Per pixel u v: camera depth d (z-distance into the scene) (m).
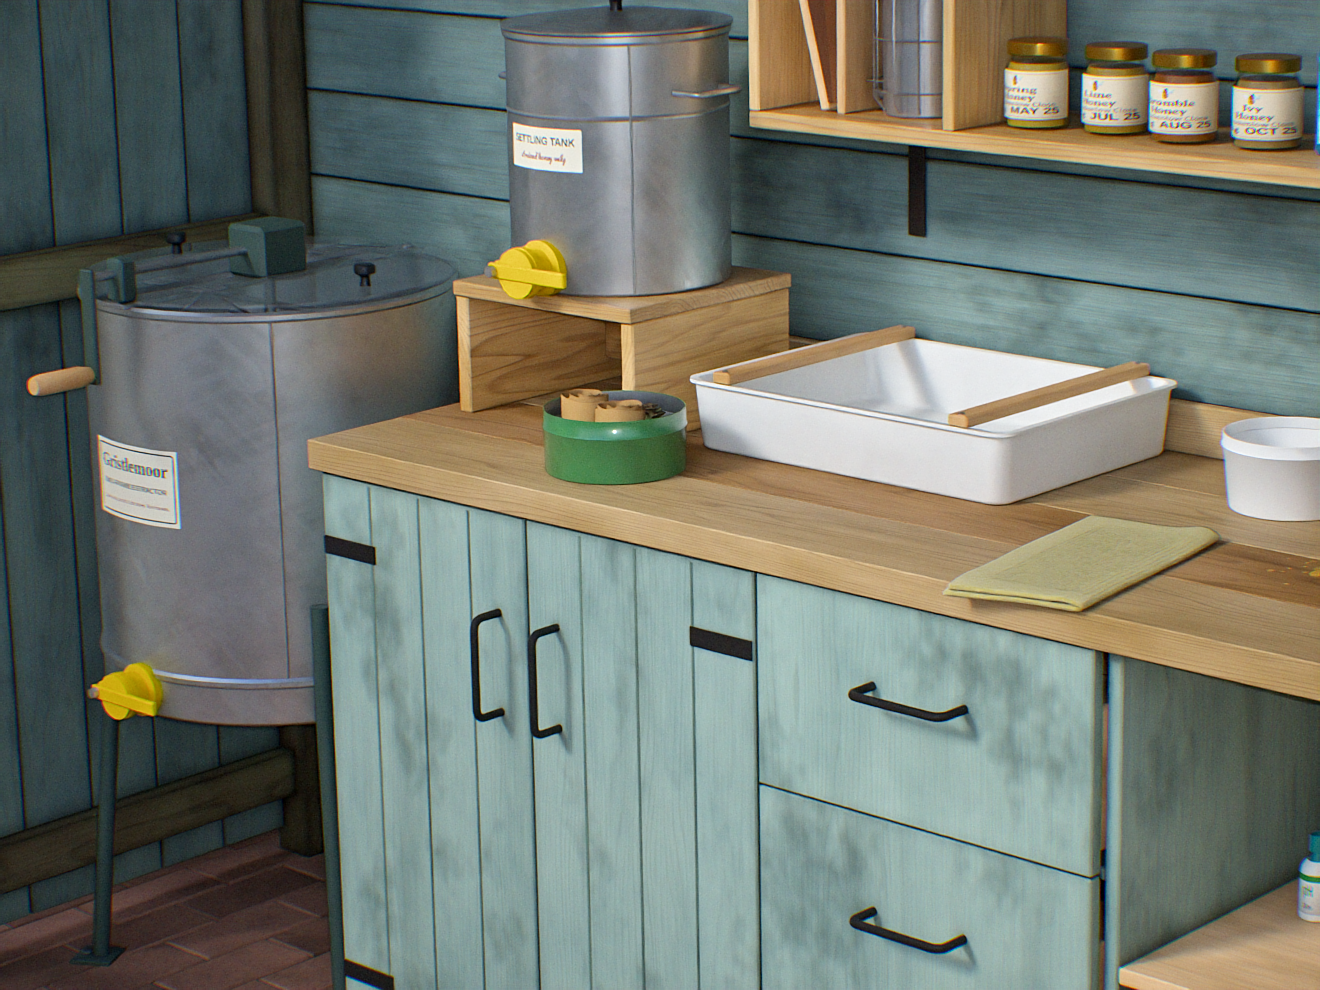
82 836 4.655
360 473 3.857
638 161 3.832
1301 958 3.262
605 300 3.859
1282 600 3.175
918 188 3.967
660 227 3.858
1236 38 3.621
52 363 4.526
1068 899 3.249
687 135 3.850
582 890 3.746
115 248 4.532
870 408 3.995
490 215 4.506
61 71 4.460
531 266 3.844
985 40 3.665
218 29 4.647
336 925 4.216
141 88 4.564
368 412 4.129
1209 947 3.294
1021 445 3.534
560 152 3.845
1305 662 2.986
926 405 3.987
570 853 3.748
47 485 4.553
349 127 4.672
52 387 4.042
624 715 3.640
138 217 4.596
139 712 4.245
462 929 3.908
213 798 4.825
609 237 3.853
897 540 3.416
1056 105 3.632
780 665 3.459
